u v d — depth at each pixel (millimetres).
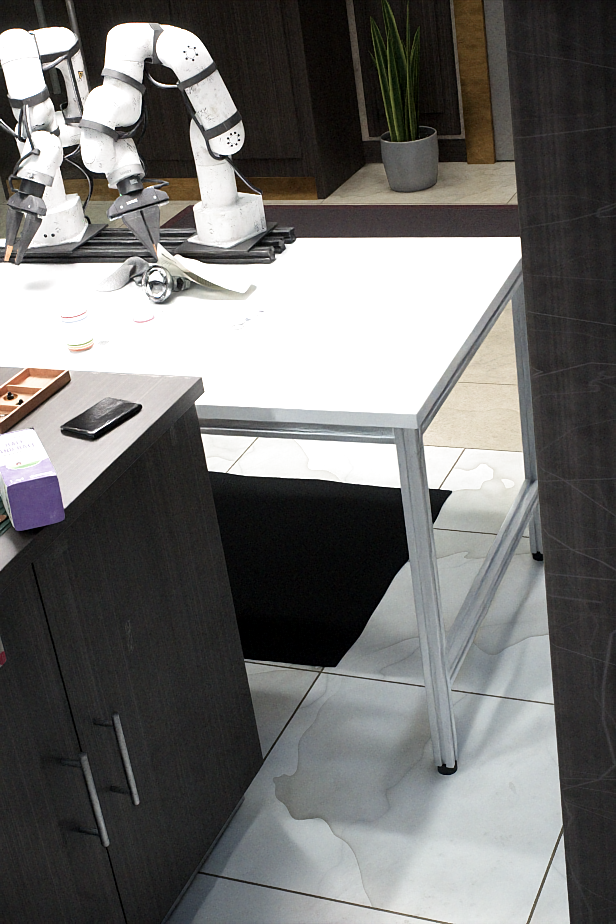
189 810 2469
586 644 238
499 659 3090
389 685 3062
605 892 263
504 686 3006
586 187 201
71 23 4934
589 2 189
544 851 2573
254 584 3481
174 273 3077
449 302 2823
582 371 215
